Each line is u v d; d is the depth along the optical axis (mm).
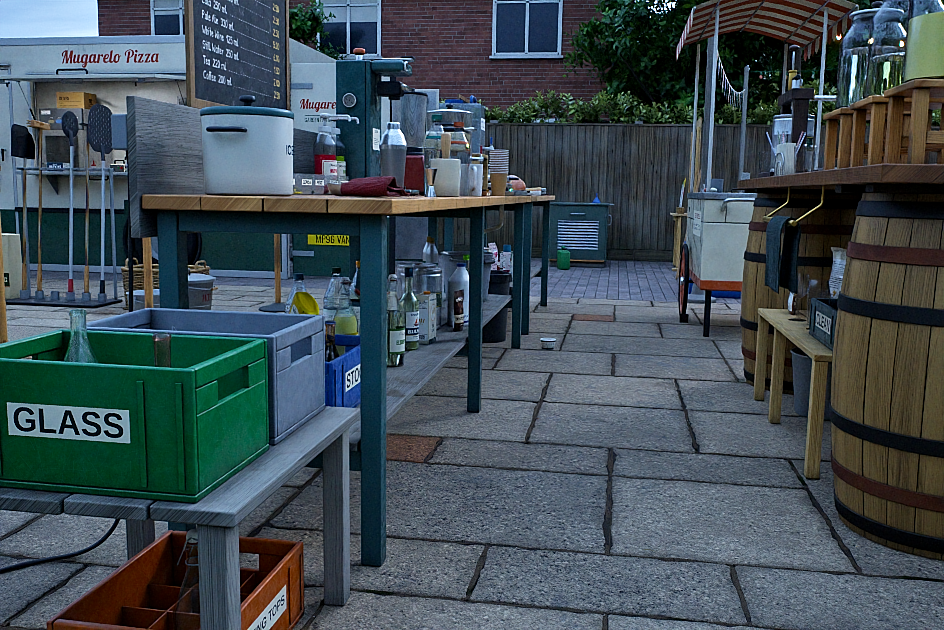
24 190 6331
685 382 4026
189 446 1223
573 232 10105
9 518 2237
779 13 5509
